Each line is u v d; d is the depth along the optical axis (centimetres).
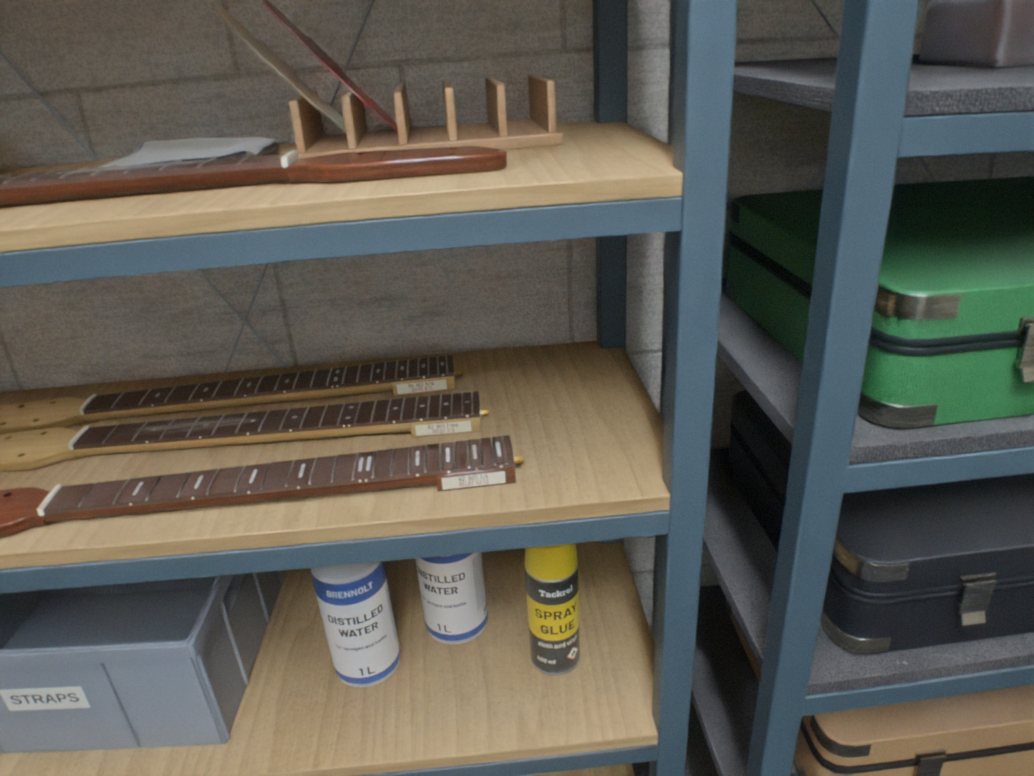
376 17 85.6
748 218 84.8
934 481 62.2
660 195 56.8
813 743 87.8
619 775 122.8
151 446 81.3
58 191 60.9
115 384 100.6
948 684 74.2
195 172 60.8
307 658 98.2
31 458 79.6
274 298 99.8
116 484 72.6
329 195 56.5
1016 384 61.1
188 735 85.4
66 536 68.7
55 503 70.1
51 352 100.6
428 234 56.5
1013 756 86.3
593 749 84.7
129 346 101.2
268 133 90.4
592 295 103.2
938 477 62.0
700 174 55.9
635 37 88.8
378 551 69.4
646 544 123.5
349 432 81.7
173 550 67.9
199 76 86.9
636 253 101.0
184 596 110.0
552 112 71.9
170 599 109.5
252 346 102.6
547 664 92.6
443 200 55.7
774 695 72.3
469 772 84.6
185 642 78.8
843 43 48.4
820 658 75.4
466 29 87.0
